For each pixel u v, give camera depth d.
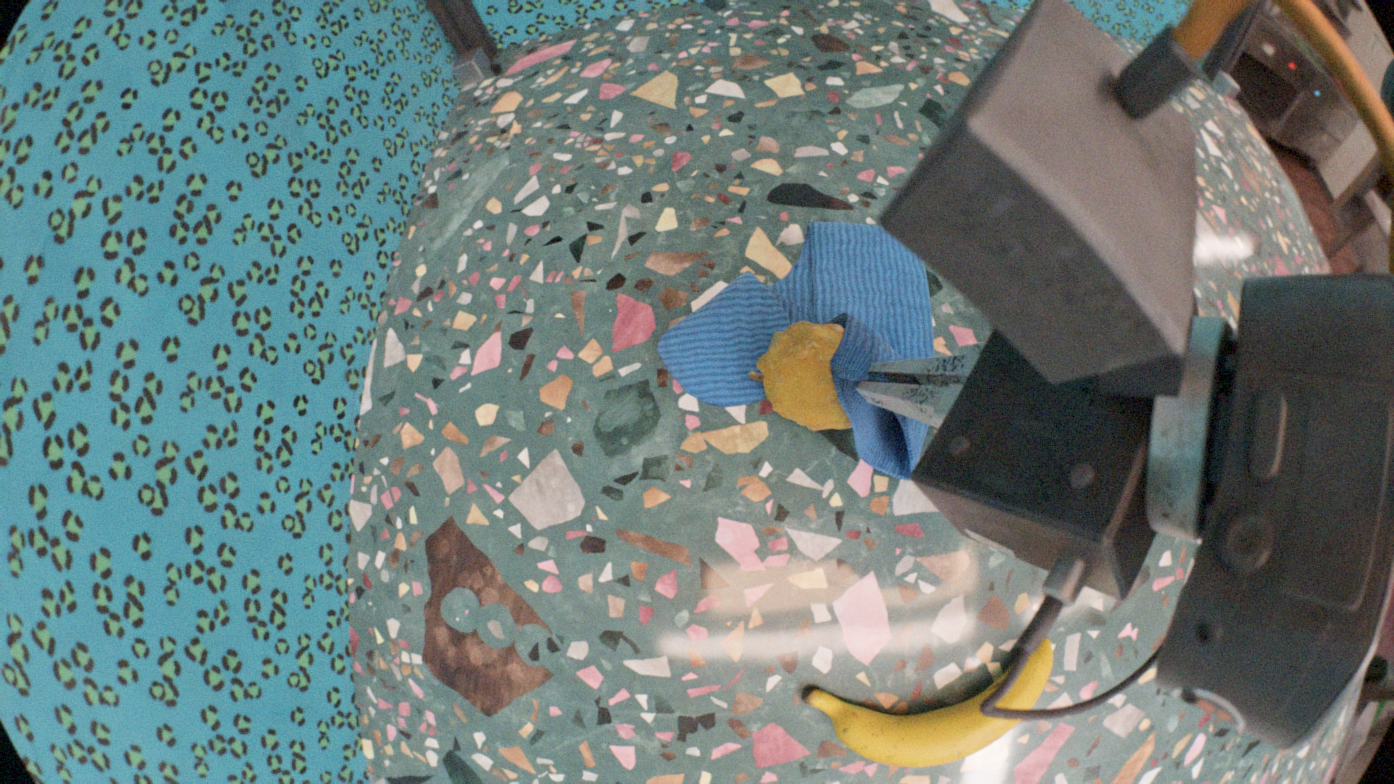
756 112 0.392
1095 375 0.097
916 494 0.271
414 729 0.264
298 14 0.220
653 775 0.237
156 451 0.155
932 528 0.262
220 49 0.156
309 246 0.299
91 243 0.096
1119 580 0.078
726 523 0.285
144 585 0.123
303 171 0.280
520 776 0.245
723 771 0.232
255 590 0.215
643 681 0.260
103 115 0.075
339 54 0.287
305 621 0.254
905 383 0.191
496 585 0.294
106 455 0.114
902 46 0.404
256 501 0.235
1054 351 0.064
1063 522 0.083
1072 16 0.051
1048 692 0.209
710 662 0.259
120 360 0.129
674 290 0.343
